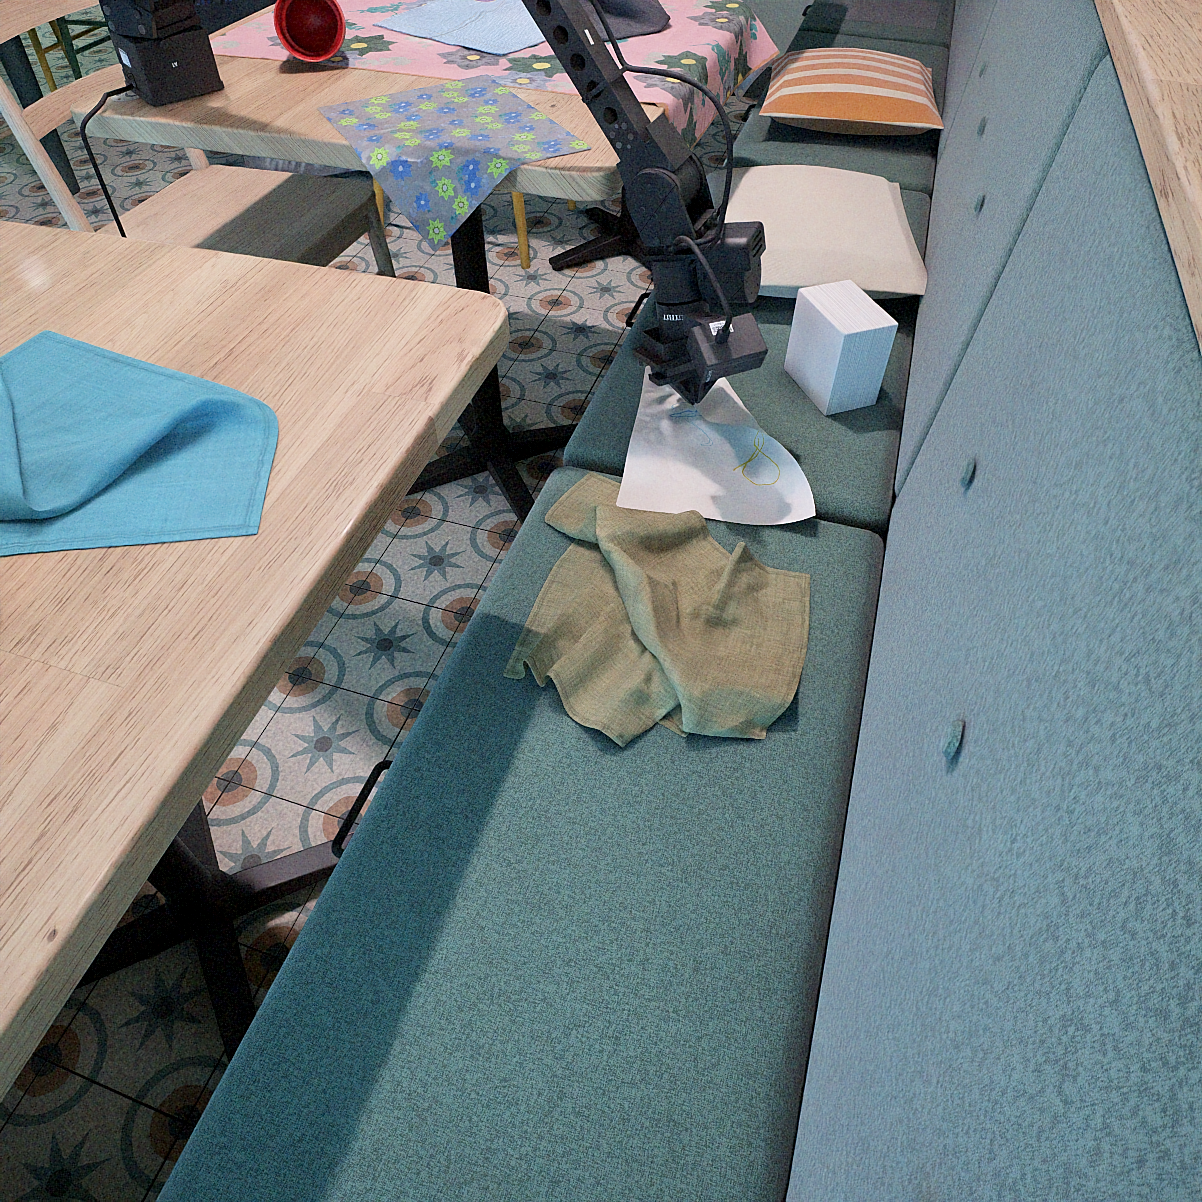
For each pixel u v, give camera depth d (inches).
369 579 58.86
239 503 20.52
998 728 15.23
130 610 18.35
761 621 32.14
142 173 104.03
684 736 28.85
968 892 14.27
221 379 24.01
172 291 27.28
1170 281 13.53
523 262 86.68
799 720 29.33
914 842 18.13
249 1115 21.35
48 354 24.84
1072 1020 9.82
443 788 27.59
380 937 24.41
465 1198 20.23
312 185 59.00
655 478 37.13
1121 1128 8.26
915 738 20.58
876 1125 15.05
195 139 37.53
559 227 93.44
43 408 23.08
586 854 26.12
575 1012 23.10
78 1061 38.72
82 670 17.28
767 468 37.73
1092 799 11.01
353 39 44.78
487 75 40.56
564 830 26.64
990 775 14.92
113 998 40.63
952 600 20.97
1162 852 9.09
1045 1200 9.14
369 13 48.08
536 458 67.38
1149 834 9.45
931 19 84.86
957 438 25.85
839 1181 16.01
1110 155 18.26
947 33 82.13
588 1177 20.54
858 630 32.01
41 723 16.43
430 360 24.60
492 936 24.46
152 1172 35.85
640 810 27.10
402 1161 20.73
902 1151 13.52
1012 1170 10.03
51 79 115.22
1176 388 12.07
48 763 15.85
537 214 95.57
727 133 29.98
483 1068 22.16
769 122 65.29
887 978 17.09
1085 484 14.48
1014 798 13.57
